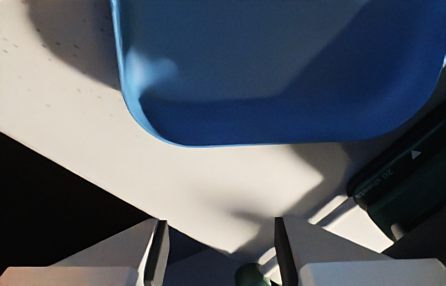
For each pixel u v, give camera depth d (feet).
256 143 0.824
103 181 0.958
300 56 0.810
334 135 0.845
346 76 0.842
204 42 0.780
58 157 0.912
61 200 4.139
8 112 0.840
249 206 1.036
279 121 0.873
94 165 0.931
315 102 0.871
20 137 0.875
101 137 0.891
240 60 0.806
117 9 0.686
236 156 0.946
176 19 0.751
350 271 0.238
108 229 4.411
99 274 0.245
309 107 0.875
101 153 0.914
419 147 0.912
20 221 4.260
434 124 0.893
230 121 0.868
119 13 0.702
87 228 4.382
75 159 0.918
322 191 1.026
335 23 0.776
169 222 1.049
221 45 0.785
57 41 0.765
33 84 0.810
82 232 4.410
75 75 0.806
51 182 4.002
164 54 0.787
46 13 0.734
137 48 0.772
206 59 0.799
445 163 0.877
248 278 1.111
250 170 0.972
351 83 0.852
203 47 0.785
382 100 0.872
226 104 0.858
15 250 4.496
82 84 0.818
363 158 0.977
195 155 0.936
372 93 0.868
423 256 0.714
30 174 3.930
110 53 0.786
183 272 3.567
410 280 0.227
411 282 0.226
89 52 0.782
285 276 0.288
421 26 0.783
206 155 0.938
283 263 0.297
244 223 1.069
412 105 0.824
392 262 0.243
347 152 0.963
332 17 0.769
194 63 0.802
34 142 0.885
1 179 3.938
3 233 4.339
